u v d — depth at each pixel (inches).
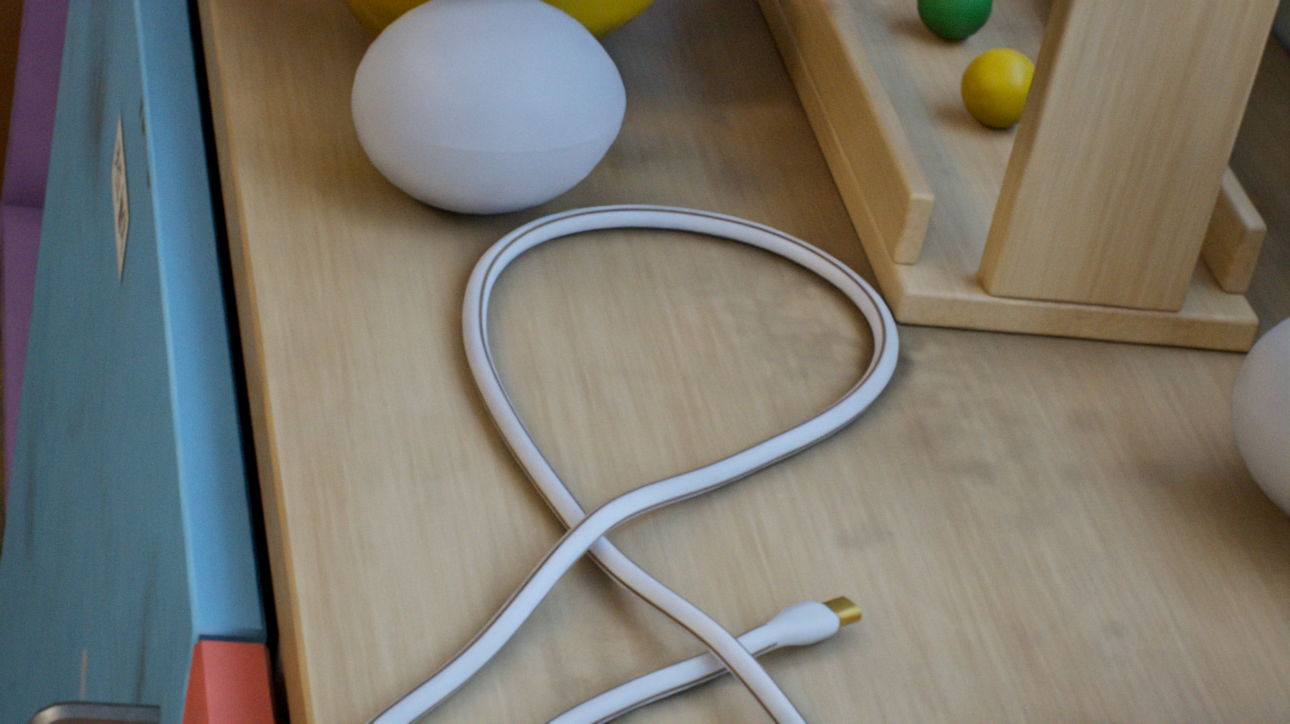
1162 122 38.15
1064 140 38.07
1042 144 38.05
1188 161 38.48
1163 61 37.74
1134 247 38.97
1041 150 38.09
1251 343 39.97
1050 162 38.19
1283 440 35.78
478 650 31.73
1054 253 38.84
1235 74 37.97
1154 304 39.43
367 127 38.23
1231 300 40.09
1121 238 38.88
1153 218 38.80
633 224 39.62
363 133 38.36
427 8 38.36
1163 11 37.40
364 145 38.50
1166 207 38.75
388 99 37.91
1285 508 36.34
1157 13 37.40
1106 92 37.83
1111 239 38.86
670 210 39.74
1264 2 37.55
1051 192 38.40
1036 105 37.92
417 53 37.87
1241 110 38.24
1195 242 39.07
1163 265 39.17
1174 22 37.50
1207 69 37.88
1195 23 37.55
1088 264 38.99
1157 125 38.16
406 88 37.81
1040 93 37.83
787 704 31.64
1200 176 38.61
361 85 38.27
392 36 38.22
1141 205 38.69
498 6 38.25
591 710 31.29
